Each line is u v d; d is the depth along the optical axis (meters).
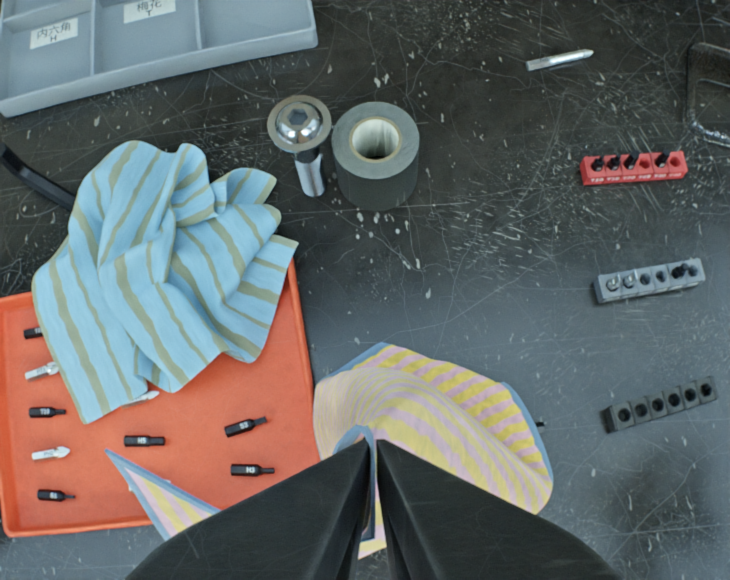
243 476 0.417
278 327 0.441
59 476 0.421
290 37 0.481
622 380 0.424
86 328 0.438
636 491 0.405
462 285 0.445
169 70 0.490
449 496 0.104
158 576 0.074
